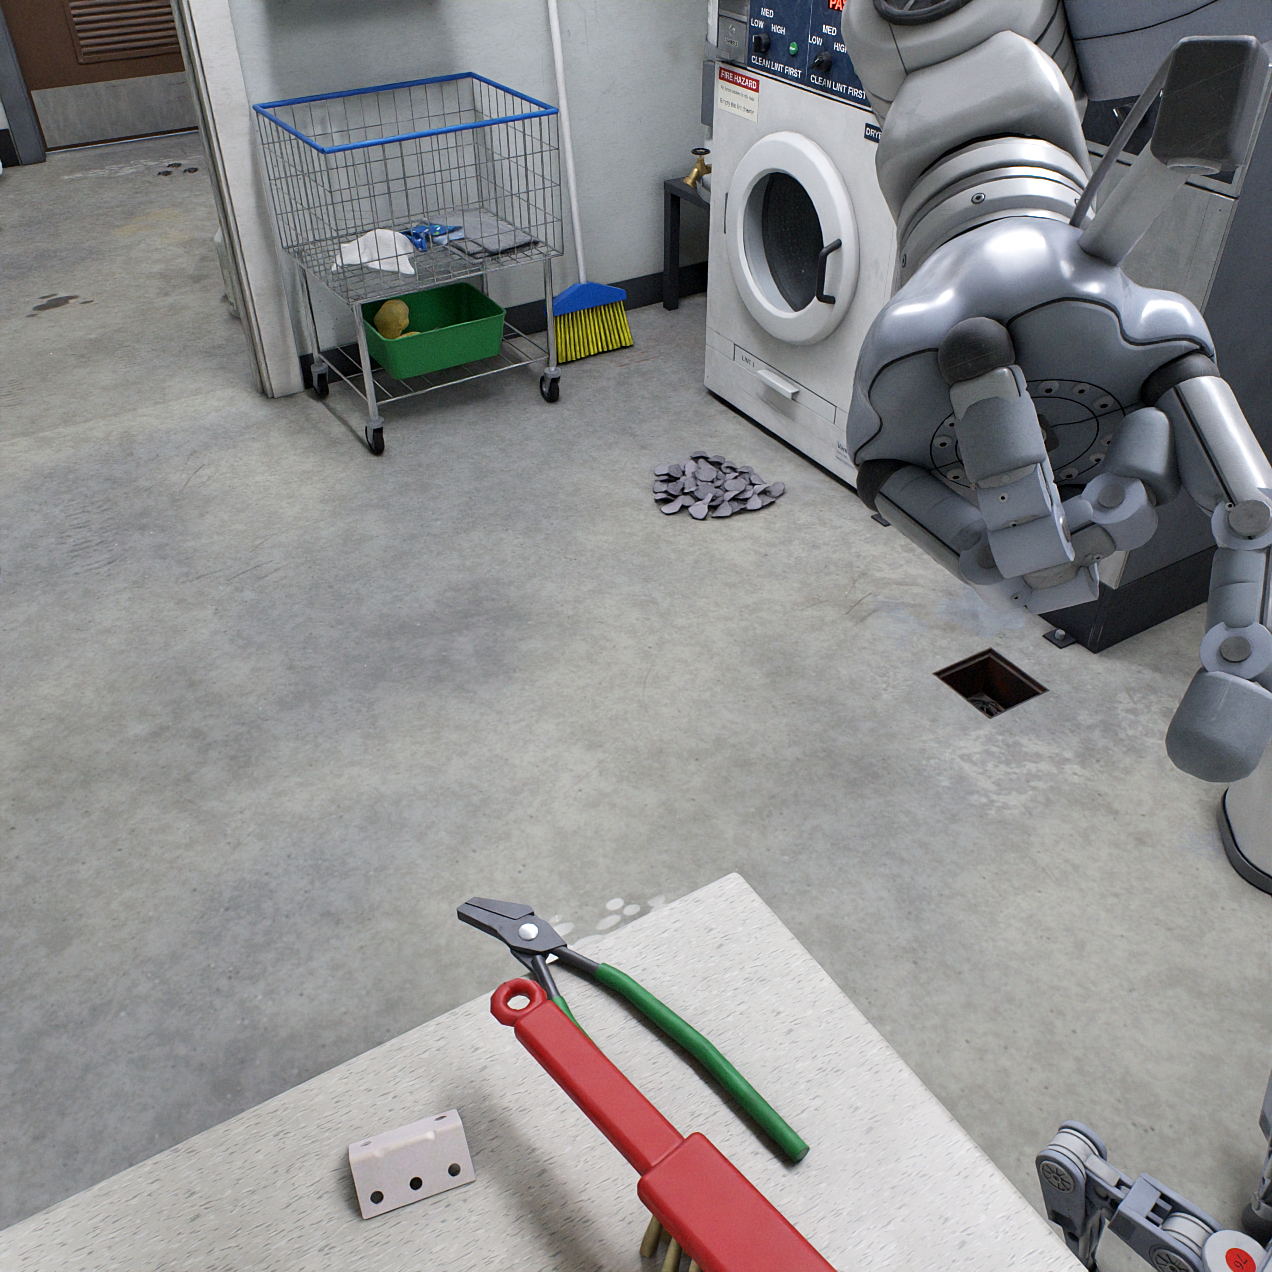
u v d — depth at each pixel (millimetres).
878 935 1828
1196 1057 1659
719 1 2675
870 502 355
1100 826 2004
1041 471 300
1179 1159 1543
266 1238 582
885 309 342
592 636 2427
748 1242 509
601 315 3462
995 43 362
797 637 2420
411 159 3137
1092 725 2204
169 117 5303
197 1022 1714
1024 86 349
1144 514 305
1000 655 2369
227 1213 591
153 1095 1623
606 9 3196
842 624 2454
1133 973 1771
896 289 2510
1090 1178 1277
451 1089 644
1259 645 272
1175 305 310
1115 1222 1256
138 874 1934
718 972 703
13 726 2220
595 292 3403
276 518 2792
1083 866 1935
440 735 2194
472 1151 616
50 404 3264
